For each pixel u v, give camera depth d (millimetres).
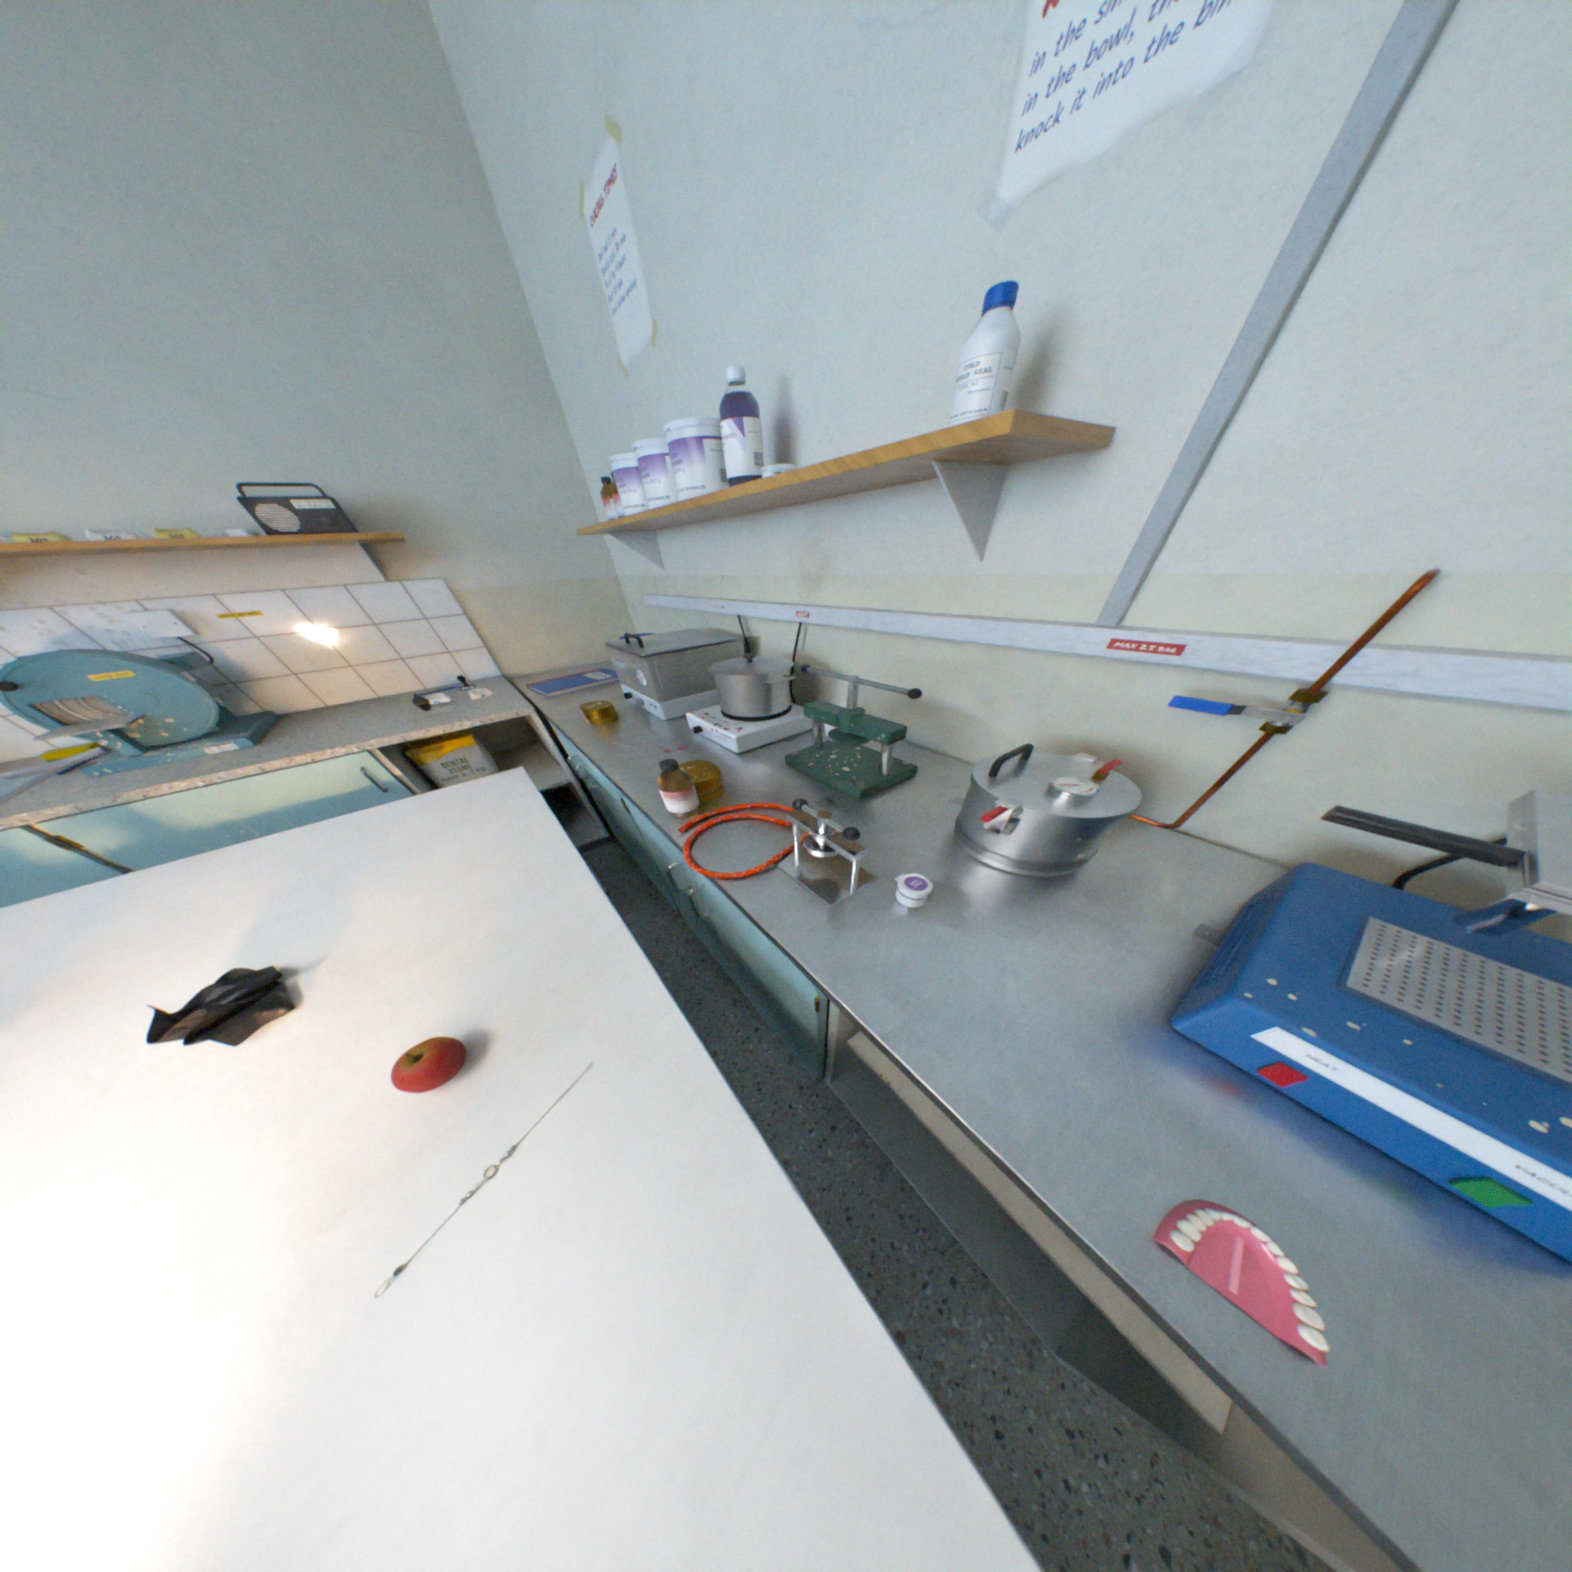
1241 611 455
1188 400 409
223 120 844
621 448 1215
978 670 726
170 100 809
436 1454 262
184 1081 470
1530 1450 197
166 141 827
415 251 1047
